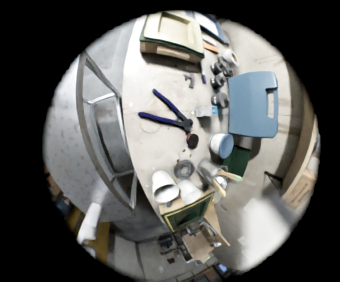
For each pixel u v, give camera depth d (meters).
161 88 0.208
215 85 0.263
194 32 0.093
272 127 0.180
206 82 0.249
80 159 0.162
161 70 0.181
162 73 0.187
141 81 0.172
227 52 0.201
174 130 0.277
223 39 0.161
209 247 0.512
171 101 0.238
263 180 0.351
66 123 0.094
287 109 0.151
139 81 0.169
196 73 0.232
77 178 0.158
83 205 0.177
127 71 0.137
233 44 0.199
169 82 0.210
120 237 1.190
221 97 0.257
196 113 0.284
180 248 1.770
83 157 0.169
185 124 0.270
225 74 0.275
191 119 0.274
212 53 0.211
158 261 1.132
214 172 0.284
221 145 0.293
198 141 0.317
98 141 0.606
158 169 0.296
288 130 0.176
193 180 0.409
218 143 0.306
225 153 0.330
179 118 0.271
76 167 0.153
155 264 0.970
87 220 0.114
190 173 0.362
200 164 0.369
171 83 0.214
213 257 1.205
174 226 0.410
